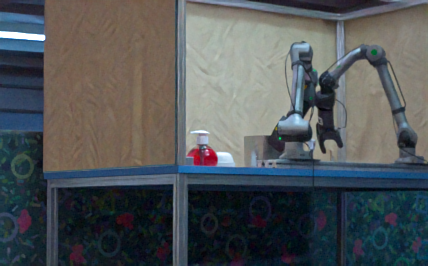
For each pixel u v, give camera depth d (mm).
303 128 3590
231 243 4862
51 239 4117
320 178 3609
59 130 4042
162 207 4688
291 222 5039
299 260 5055
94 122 3795
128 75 3583
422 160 3892
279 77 4786
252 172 3449
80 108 3895
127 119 3578
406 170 3826
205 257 4789
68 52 3988
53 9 4113
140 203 4634
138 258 4618
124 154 3581
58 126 4049
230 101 4635
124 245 4587
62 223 4446
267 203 4973
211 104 4588
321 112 4075
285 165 3535
